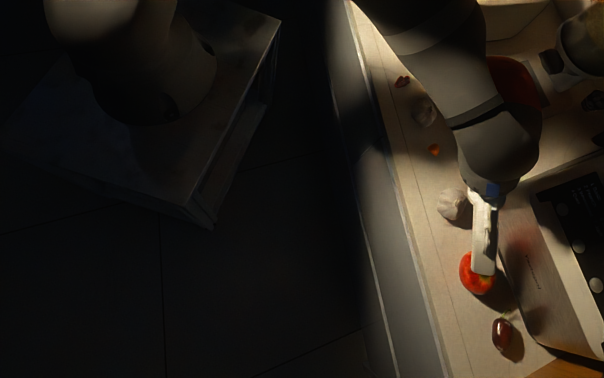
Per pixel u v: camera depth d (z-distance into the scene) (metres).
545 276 0.695
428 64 0.546
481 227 0.635
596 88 1.119
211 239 1.447
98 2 0.586
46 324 1.230
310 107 1.770
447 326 0.750
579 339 0.642
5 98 1.469
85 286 1.295
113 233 1.377
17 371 1.169
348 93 1.156
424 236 0.812
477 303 0.783
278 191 1.580
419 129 0.916
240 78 1.012
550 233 0.681
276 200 1.564
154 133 0.901
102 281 1.312
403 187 0.846
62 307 1.258
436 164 0.889
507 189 0.644
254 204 1.536
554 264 0.670
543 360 0.769
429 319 0.802
